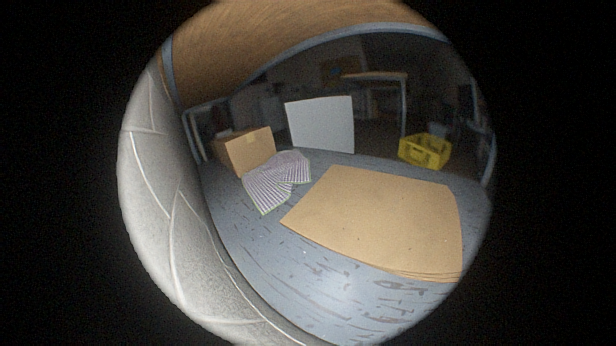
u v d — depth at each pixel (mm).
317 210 308
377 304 88
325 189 378
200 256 141
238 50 326
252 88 2289
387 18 114
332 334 52
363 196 319
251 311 98
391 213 244
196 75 337
